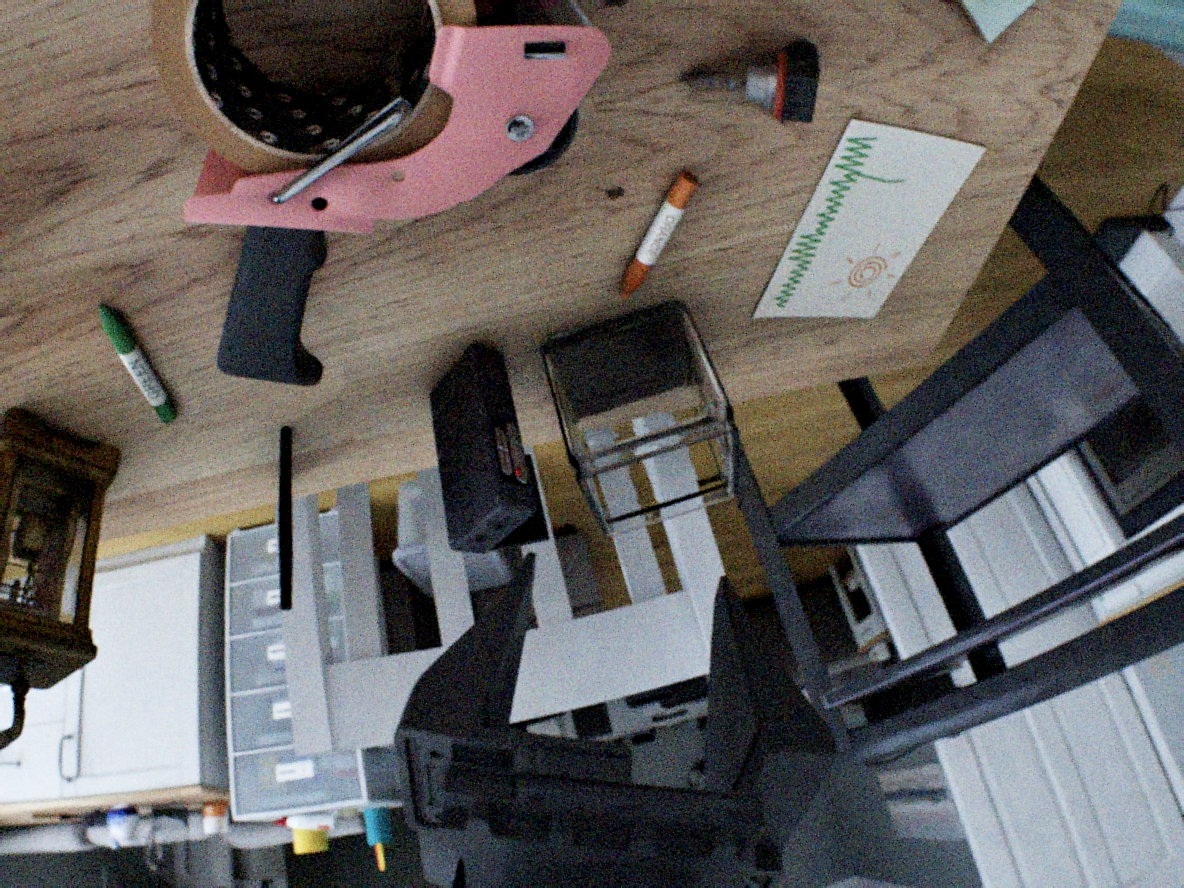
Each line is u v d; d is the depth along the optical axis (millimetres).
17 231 224
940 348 1930
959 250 394
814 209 338
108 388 321
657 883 143
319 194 201
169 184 235
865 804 4731
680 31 235
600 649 558
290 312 262
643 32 233
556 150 214
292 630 536
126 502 415
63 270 249
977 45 257
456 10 165
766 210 334
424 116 193
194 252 267
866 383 1512
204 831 1767
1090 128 1208
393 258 306
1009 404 827
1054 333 682
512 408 362
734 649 193
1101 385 857
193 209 190
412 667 547
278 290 251
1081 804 1811
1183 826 1729
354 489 619
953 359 756
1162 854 1694
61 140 200
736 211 331
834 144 302
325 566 1792
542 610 578
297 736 499
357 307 327
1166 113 1186
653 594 587
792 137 294
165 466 394
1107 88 1109
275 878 3684
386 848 5374
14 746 1475
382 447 441
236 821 1842
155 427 360
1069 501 2078
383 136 194
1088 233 1026
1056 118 303
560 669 552
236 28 191
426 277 323
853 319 439
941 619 2188
